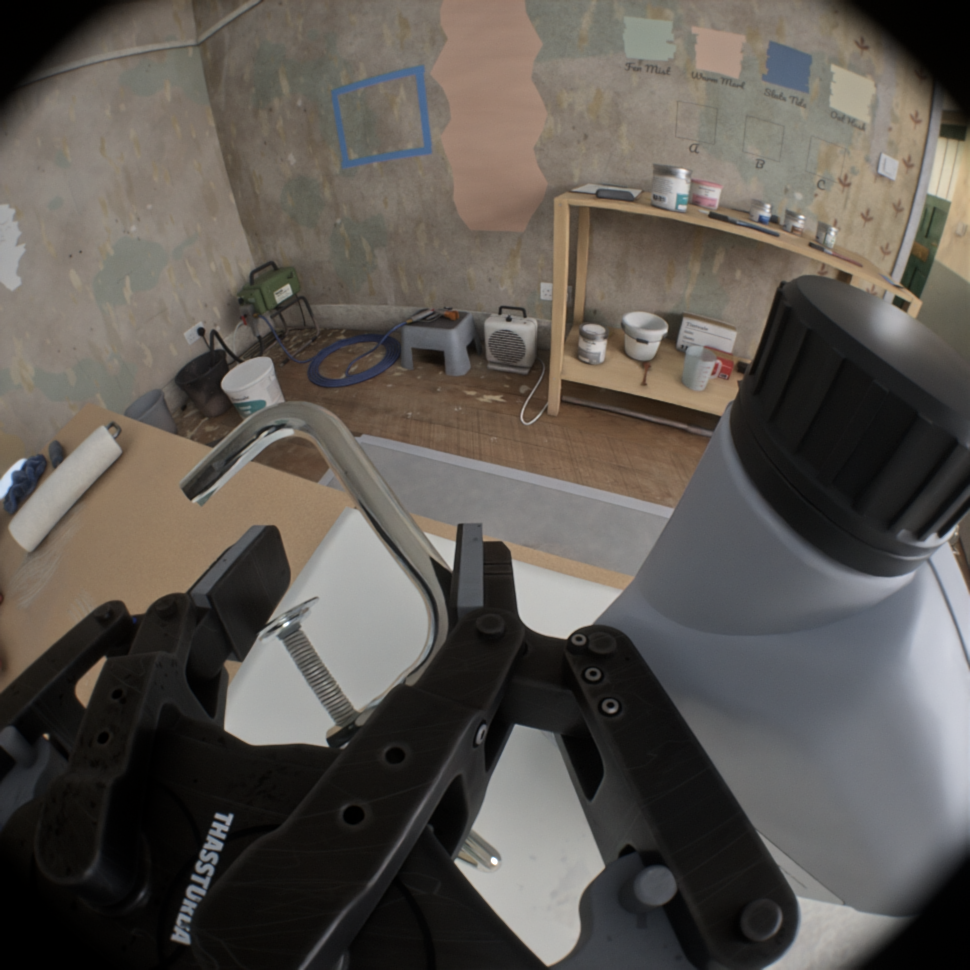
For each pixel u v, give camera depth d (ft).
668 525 0.250
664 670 0.219
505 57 3.022
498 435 4.971
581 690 0.174
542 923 0.452
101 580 1.027
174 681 0.170
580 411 5.191
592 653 0.191
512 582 0.284
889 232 2.508
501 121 3.768
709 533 0.179
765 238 2.523
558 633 0.885
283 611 0.958
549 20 2.464
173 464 1.413
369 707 0.314
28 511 1.063
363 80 3.617
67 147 2.257
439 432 5.091
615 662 0.187
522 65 3.063
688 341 4.803
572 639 0.197
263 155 4.901
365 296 6.795
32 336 3.166
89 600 0.969
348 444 0.384
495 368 5.932
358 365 6.436
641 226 4.252
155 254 4.776
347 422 5.399
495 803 0.641
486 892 0.509
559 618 0.910
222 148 4.857
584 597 0.940
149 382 5.599
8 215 1.961
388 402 5.624
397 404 5.571
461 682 0.181
